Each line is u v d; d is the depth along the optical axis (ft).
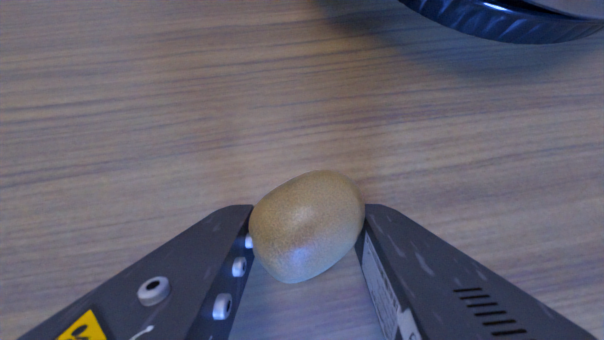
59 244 0.346
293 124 0.412
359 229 0.248
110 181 0.374
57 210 0.359
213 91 0.424
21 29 0.445
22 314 0.321
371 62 0.453
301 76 0.439
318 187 0.233
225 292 0.202
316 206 0.221
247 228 0.279
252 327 0.327
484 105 0.436
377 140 0.409
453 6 0.435
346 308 0.337
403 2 0.489
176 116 0.408
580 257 0.368
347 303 0.339
